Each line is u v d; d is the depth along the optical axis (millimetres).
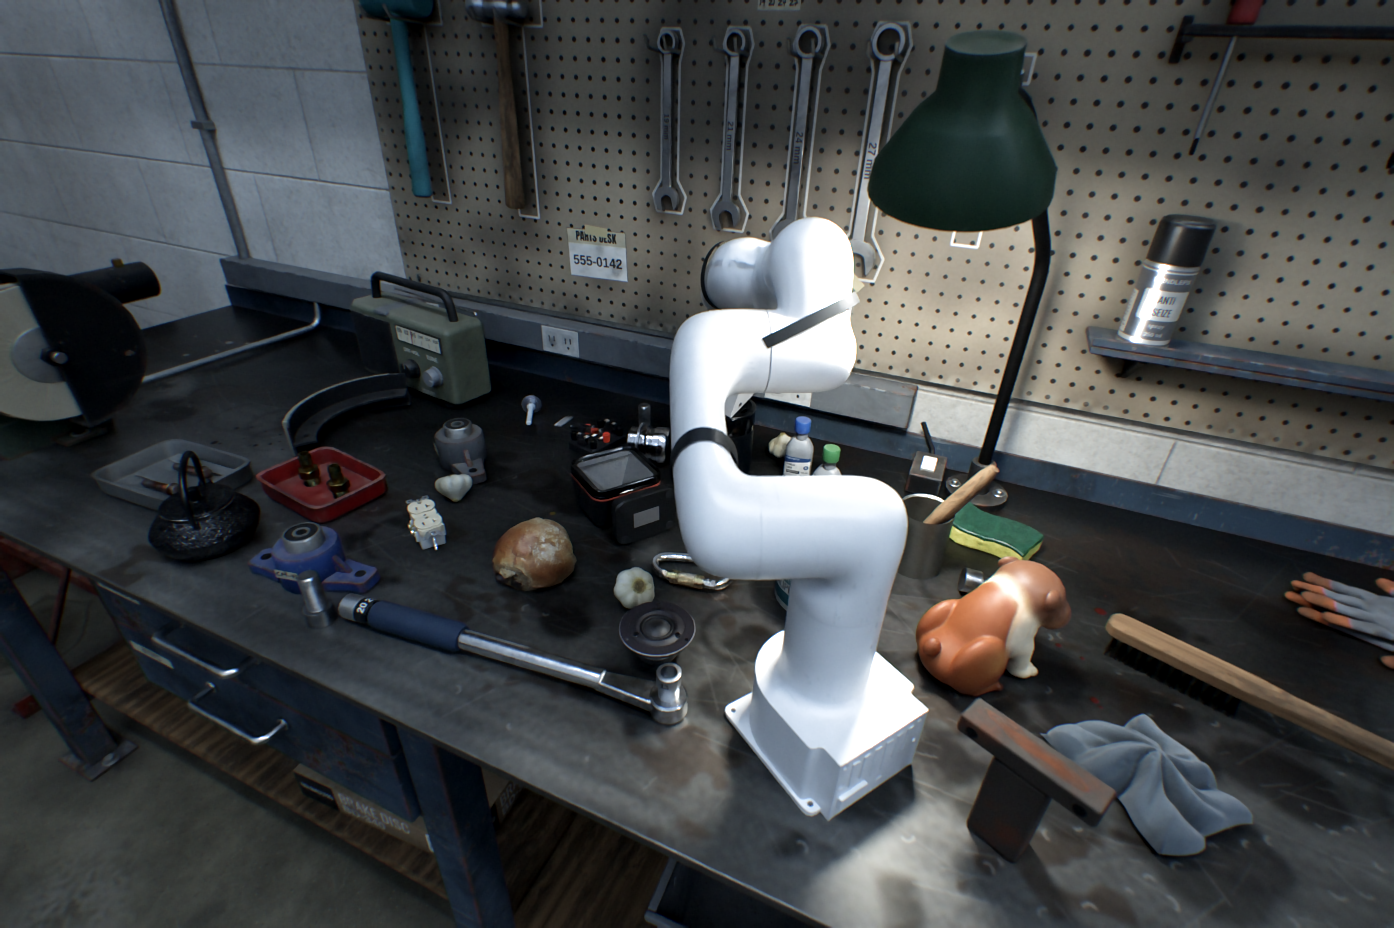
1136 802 569
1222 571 879
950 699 682
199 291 1729
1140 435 967
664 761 609
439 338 1126
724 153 1005
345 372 1329
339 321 1522
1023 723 659
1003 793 523
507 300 1303
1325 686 715
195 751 1349
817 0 867
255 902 1308
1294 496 923
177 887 1326
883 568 497
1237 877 538
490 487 990
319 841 1414
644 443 1034
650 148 1048
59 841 1395
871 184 562
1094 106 802
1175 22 740
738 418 955
